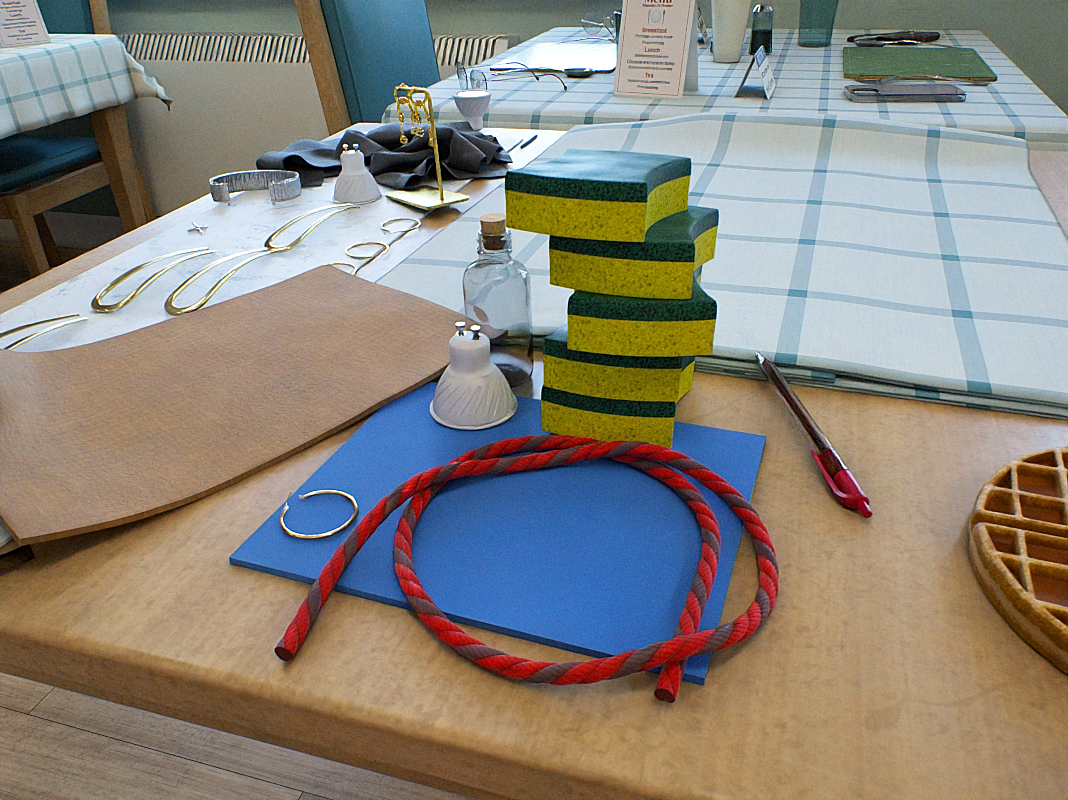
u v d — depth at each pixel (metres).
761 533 0.376
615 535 0.387
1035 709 0.303
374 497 0.417
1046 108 1.098
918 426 0.465
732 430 0.467
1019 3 1.857
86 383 0.524
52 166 2.242
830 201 0.779
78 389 0.517
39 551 0.395
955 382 0.490
